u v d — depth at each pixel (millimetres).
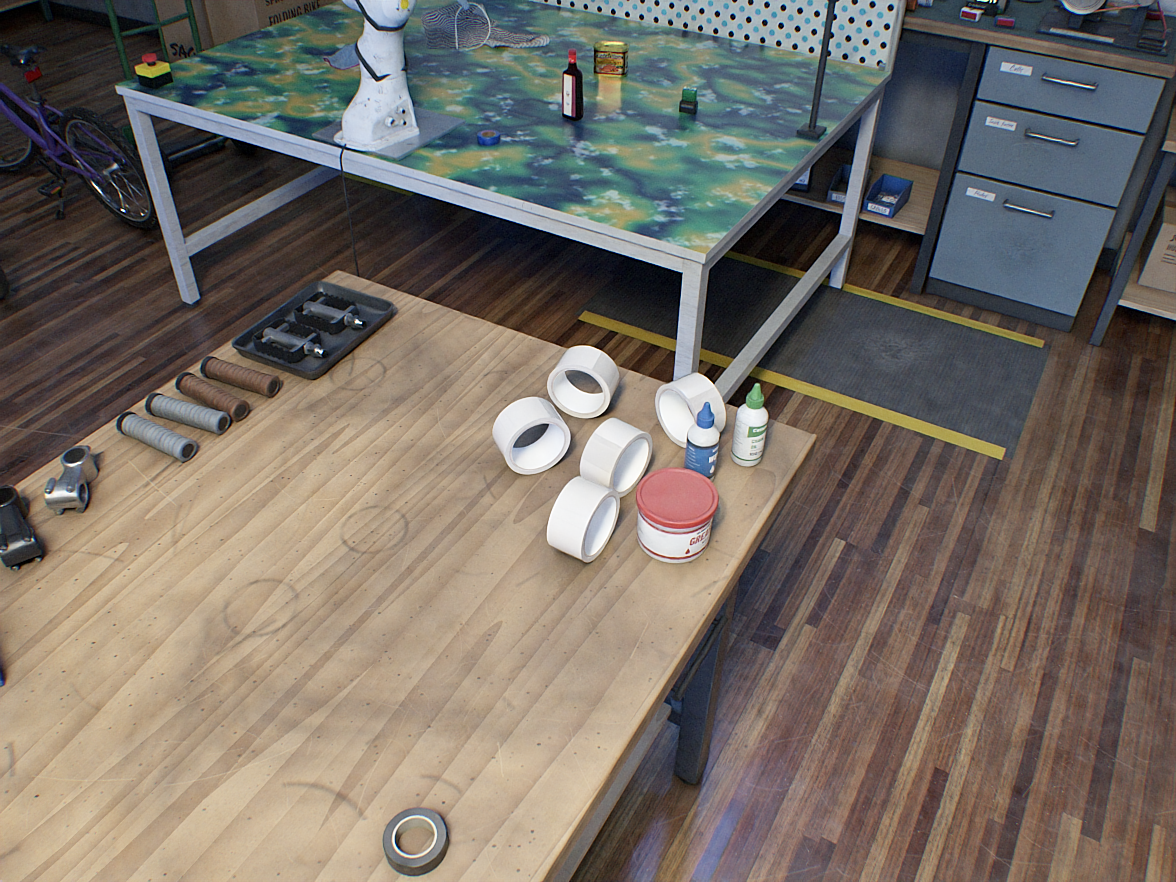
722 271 3389
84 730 996
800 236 3596
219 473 1305
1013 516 2464
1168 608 2229
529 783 957
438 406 1419
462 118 2522
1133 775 1897
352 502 1263
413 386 1456
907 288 3318
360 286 1675
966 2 2797
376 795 945
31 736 990
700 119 2526
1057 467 2610
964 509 2483
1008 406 2811
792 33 2926
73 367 2939
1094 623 2196
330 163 2439
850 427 2737
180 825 918
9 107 3714
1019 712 2013
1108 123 2673
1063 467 2610
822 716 2007
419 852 901
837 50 2883
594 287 3306
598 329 3109
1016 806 1849
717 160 2330
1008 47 2711
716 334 3087
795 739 1965
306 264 3418
